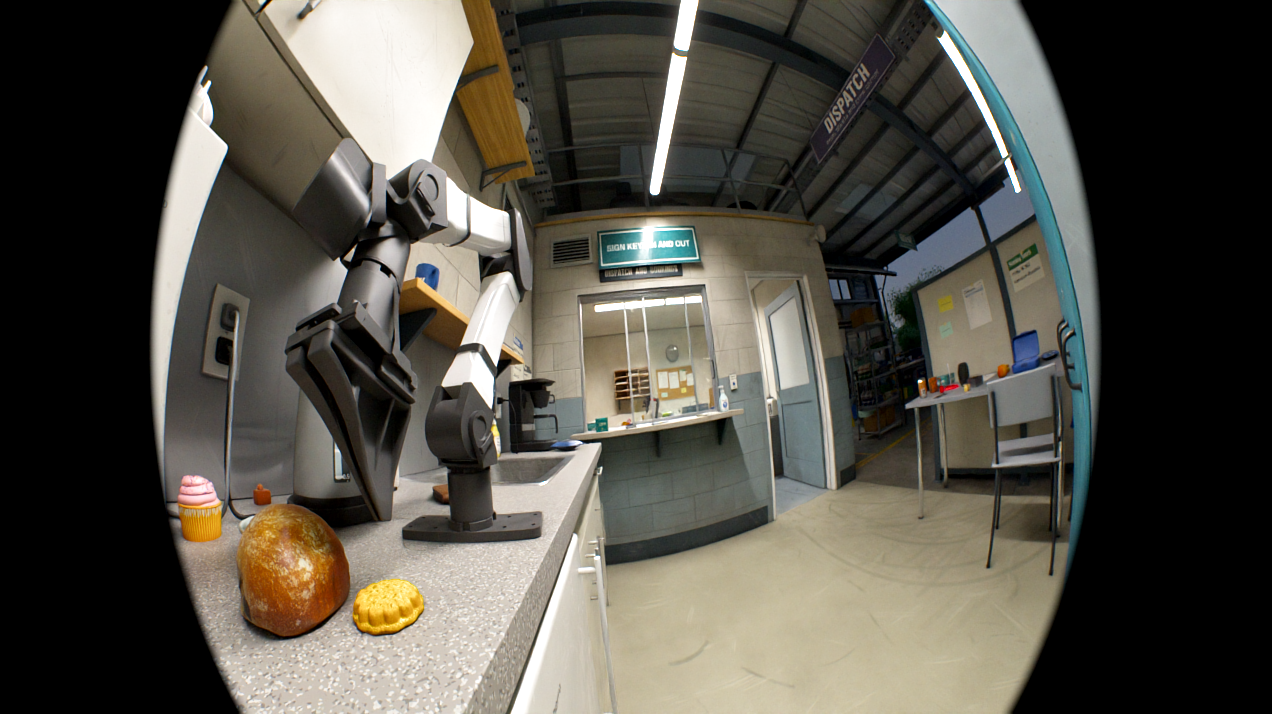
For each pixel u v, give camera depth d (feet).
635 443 6.996
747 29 6.061
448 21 1.268
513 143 3.736
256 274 0.522
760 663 2.486
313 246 0.980
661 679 2.696
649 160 12.912
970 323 3.030
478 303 1.240
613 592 5.080
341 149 0.349
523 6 5.373
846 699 1.348
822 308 8.182
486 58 2.394
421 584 0.491
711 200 15.485
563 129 9.636
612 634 3.765
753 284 13.202
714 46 7.219
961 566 1.501
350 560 0.458
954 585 1.387
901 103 6.616
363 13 0.502
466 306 3.601
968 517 2.087
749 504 6.824
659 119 10.294
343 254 0.433
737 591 4.279
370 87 0.726
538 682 0.482
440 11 1.130
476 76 2.504
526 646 0.479
